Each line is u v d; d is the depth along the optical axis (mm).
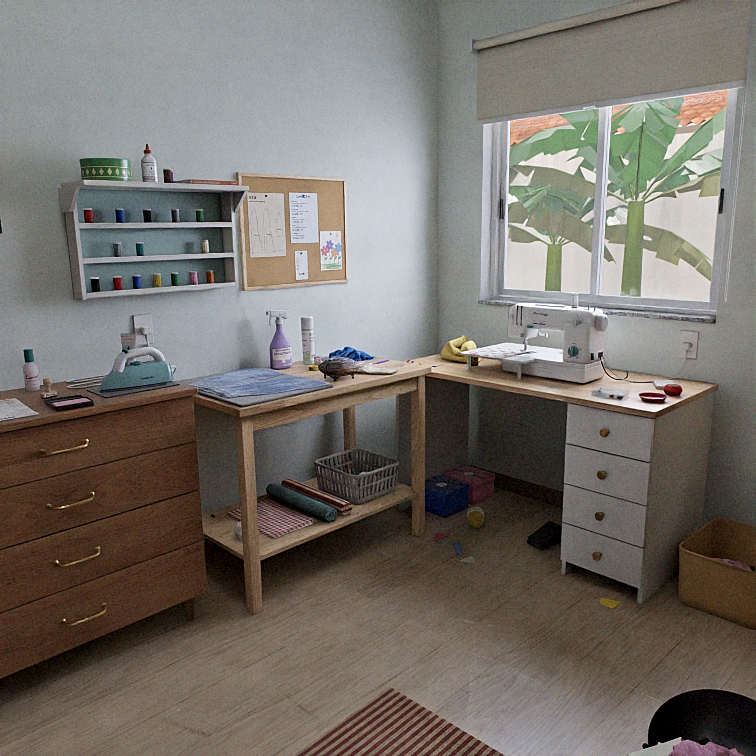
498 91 3333
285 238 3045
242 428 2384
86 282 2469
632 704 2041
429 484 3476
